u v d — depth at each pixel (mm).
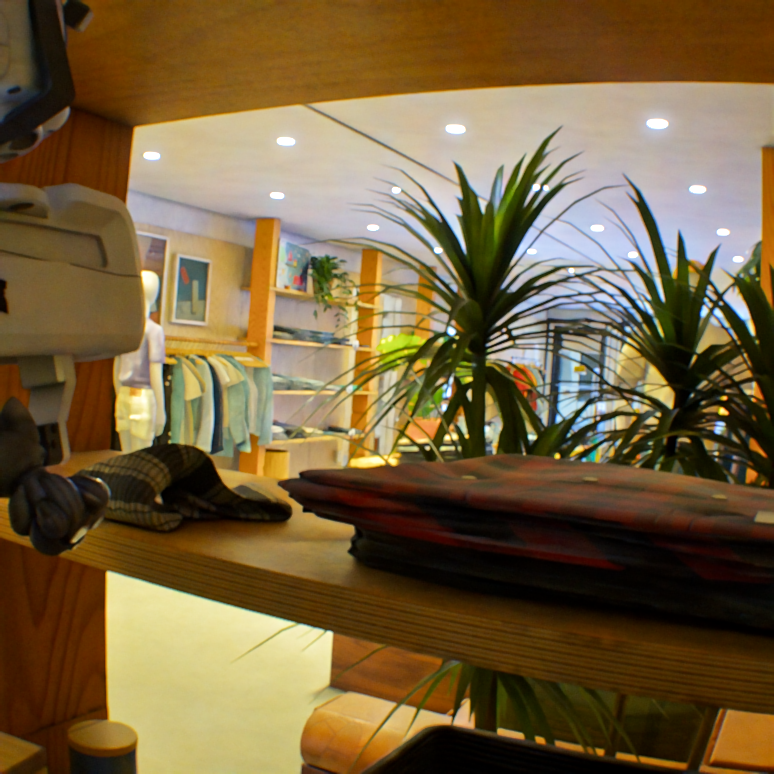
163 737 2777
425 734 721
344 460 10331
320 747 1474
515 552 435
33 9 308
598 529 426
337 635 3404
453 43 642
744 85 2864
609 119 3575
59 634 922
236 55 700
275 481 837
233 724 2959
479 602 448
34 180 844
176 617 4171
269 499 629
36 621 891
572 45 618
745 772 1266
